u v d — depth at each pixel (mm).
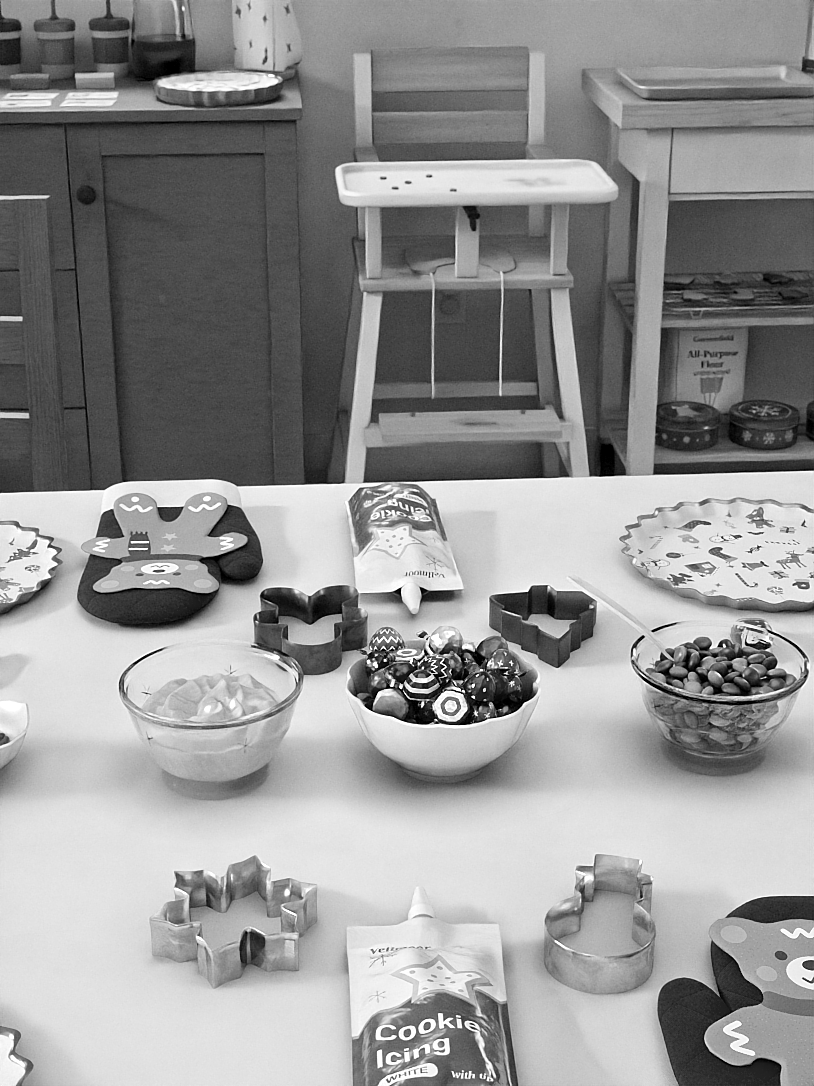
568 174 3124
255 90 3095
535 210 3465
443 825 1139
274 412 3290
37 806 1160
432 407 3782
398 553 1486
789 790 1178
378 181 3071
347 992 981
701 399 3591
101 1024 956
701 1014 936
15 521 1576
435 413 3260
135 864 1098
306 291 3667
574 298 3714
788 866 1095
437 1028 901
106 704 1289
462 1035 895
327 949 1018
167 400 3275
